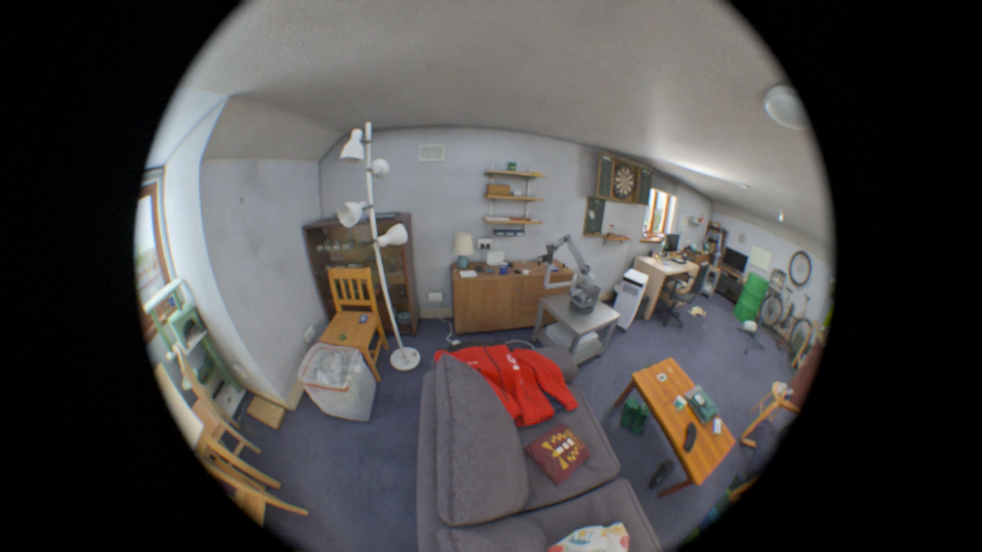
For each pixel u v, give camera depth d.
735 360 0.931
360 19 0.228
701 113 0.428
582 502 0.326
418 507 0.259
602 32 0.289
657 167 1.941
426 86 0.820
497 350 1.106
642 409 0.947
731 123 0.309
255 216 0.737
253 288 0.717
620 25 0.224
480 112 1.279
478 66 0.643
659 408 0.697
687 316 2.053
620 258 2.503
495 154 1.789
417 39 0.412
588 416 0.784
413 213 1.847
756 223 1.483
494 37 0.430
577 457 0.529
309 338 1.262
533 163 1.876
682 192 2.375
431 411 0.643
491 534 0.159
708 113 0.387
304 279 1.351
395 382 1.366
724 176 0.994
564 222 2.154
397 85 0.757
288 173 1.034
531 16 0.300
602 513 0.234
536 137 1.785
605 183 1.974
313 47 0.254
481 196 1.908
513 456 0.499
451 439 0.475
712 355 1.209
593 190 2.082
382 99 0.896
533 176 1.809
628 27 0.217
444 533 0.151
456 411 0.591
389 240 1.127
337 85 0.584
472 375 0.730
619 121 0.997
